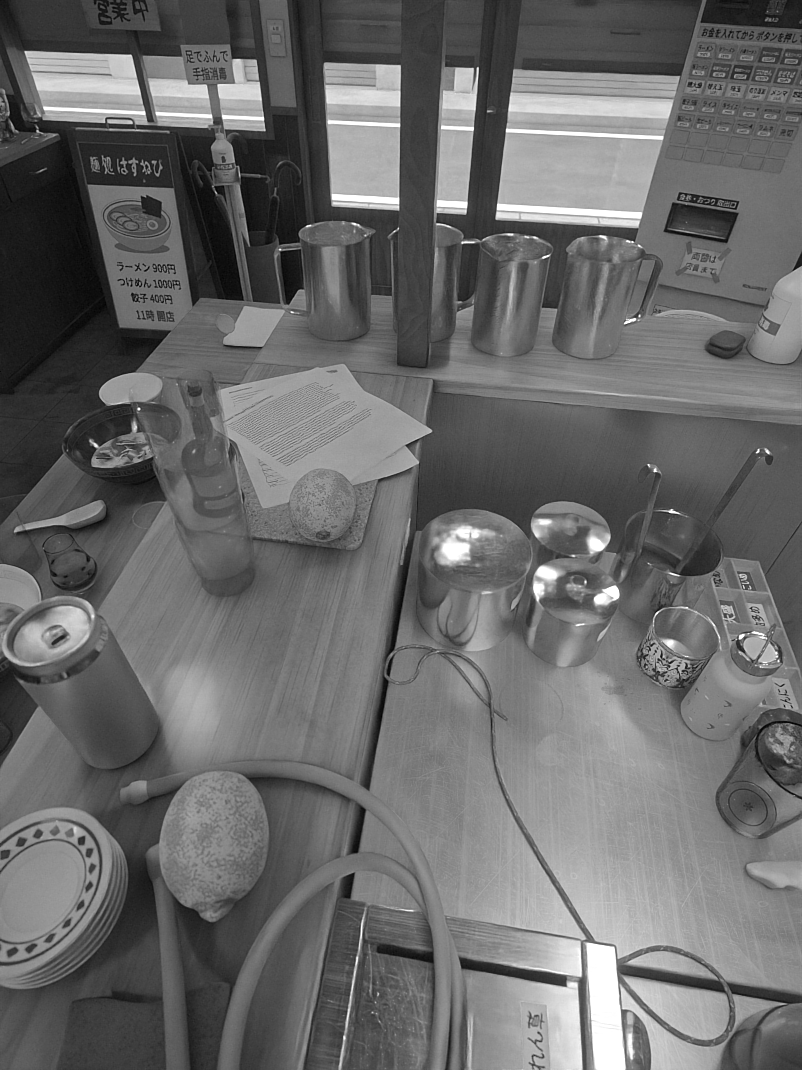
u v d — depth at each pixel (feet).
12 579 2.819
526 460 3.532
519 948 1.610
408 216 2.672
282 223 10.082
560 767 2.512
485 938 1.625
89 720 1.455
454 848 2.285
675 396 3.028
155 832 1.543
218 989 1.246
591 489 3.613
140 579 2.139
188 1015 1.215
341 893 2.178
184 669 1.882
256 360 3.230
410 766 2.507
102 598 3.030
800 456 3.249
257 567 2.186
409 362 3.178
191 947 1.370
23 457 8.108
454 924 1.647
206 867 1.297
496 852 2.277
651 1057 1.867
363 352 3.305
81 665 1.344
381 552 2.246
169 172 8.477
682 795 2.436
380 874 2.219
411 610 3.082
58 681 1.326
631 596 2.971
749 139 6.960
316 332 3.391
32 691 1.352
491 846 2.292
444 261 3.086
